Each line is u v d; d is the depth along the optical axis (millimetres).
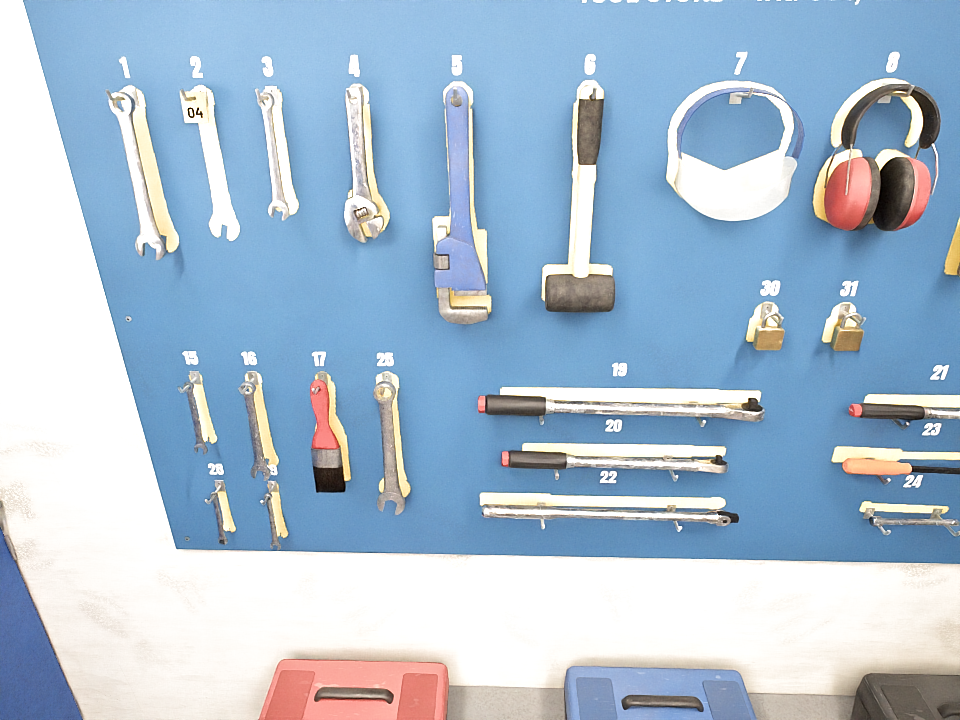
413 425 1189
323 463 1179
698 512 1215
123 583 1417
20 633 1406
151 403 1188
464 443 1203
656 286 1055
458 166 940
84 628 1484
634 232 1017
